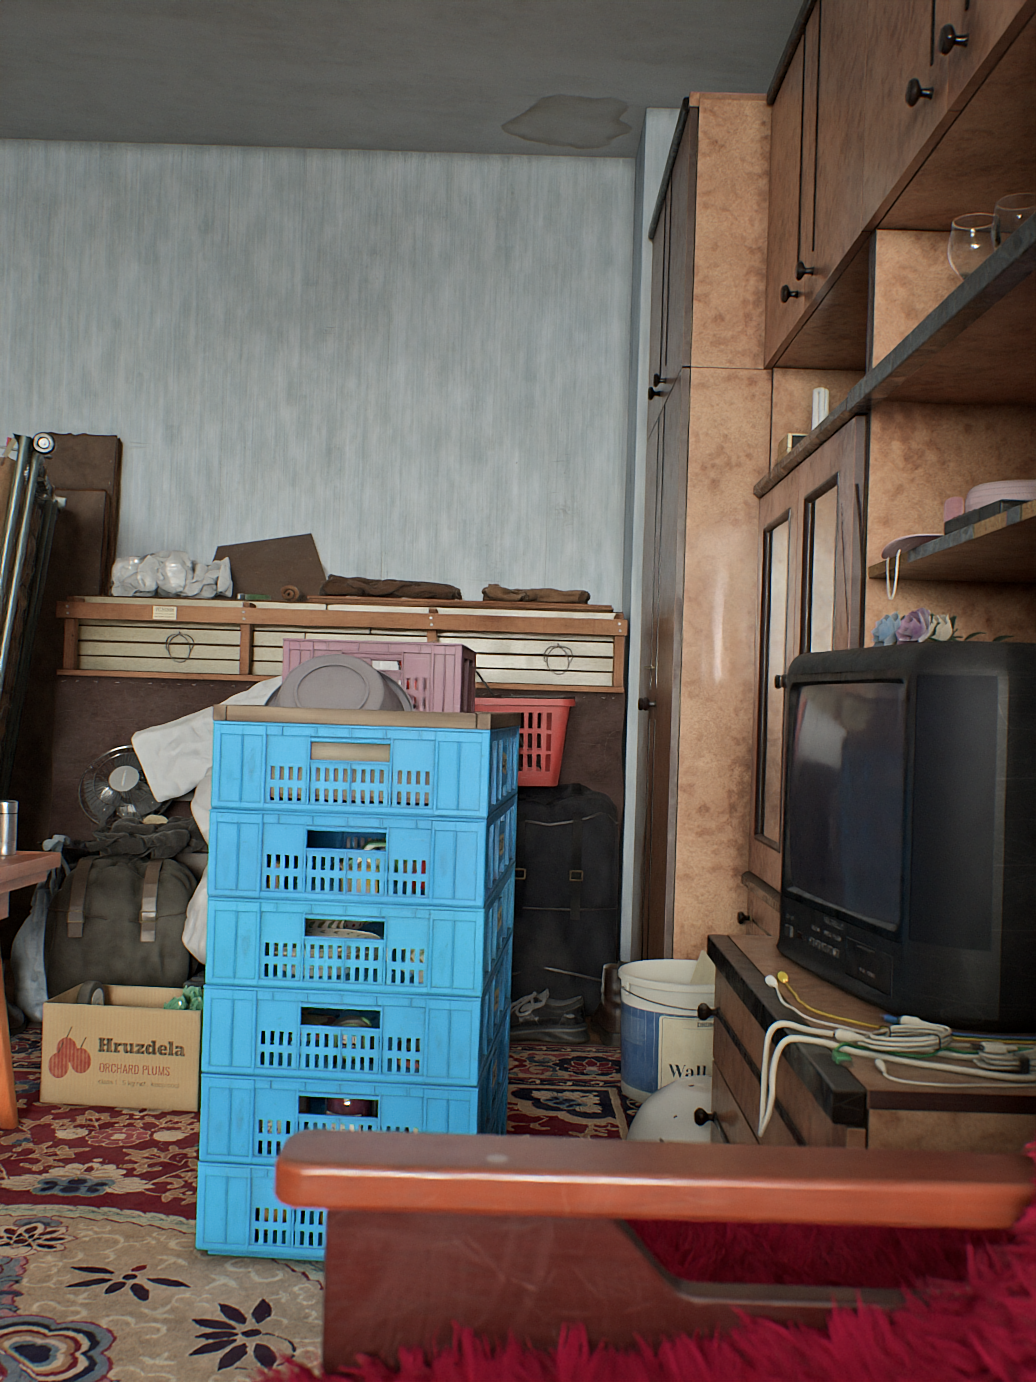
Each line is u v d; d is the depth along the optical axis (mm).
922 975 1600
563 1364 716
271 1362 1662
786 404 3102
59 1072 2678
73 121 4283
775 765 3096
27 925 3357
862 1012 1658
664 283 3618
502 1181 711
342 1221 731
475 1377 708
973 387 2089
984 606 2198
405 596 4026
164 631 3976
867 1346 703
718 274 3123
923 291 2202
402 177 4430
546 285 4426
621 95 3979
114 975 3140
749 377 3121
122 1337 1714
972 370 1988
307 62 3836
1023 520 1519
